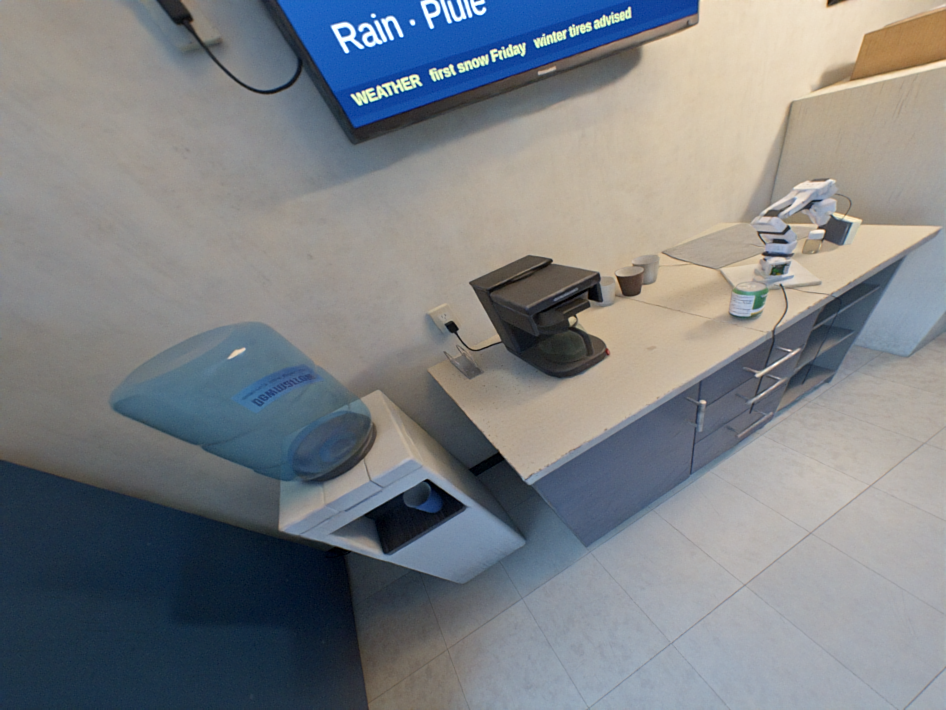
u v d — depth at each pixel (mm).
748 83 1020
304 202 697
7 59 460
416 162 746
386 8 527
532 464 650
